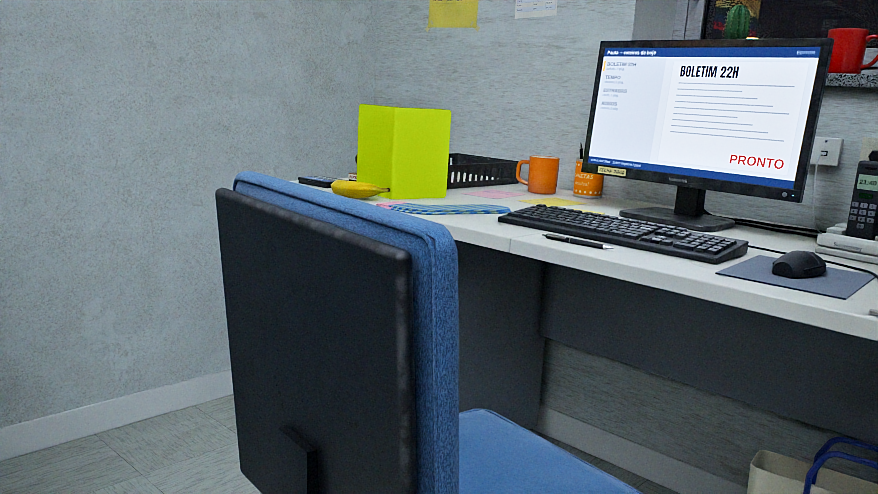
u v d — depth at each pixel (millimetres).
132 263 2066
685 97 1561
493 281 1889
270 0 2229
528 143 2160
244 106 2231
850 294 1027
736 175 1486
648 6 1926
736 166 1485
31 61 1788
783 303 993
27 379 1918
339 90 2482
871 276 1151
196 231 2191
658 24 1982
